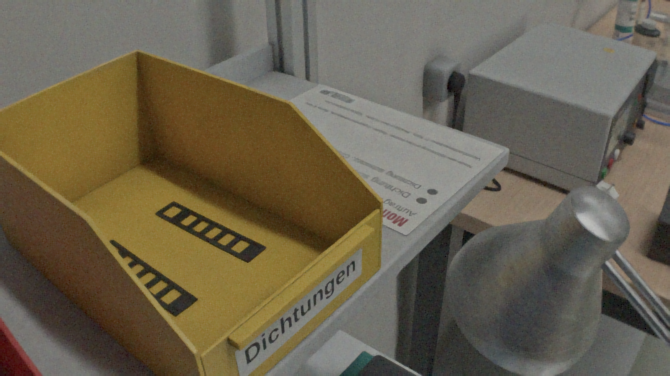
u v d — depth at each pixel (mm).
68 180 445
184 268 392
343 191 377
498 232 471
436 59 1144
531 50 1278
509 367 439
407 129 542
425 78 1136
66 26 535
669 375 1834
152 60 446
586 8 1902
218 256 401
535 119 1137
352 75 948
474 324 442
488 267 447
